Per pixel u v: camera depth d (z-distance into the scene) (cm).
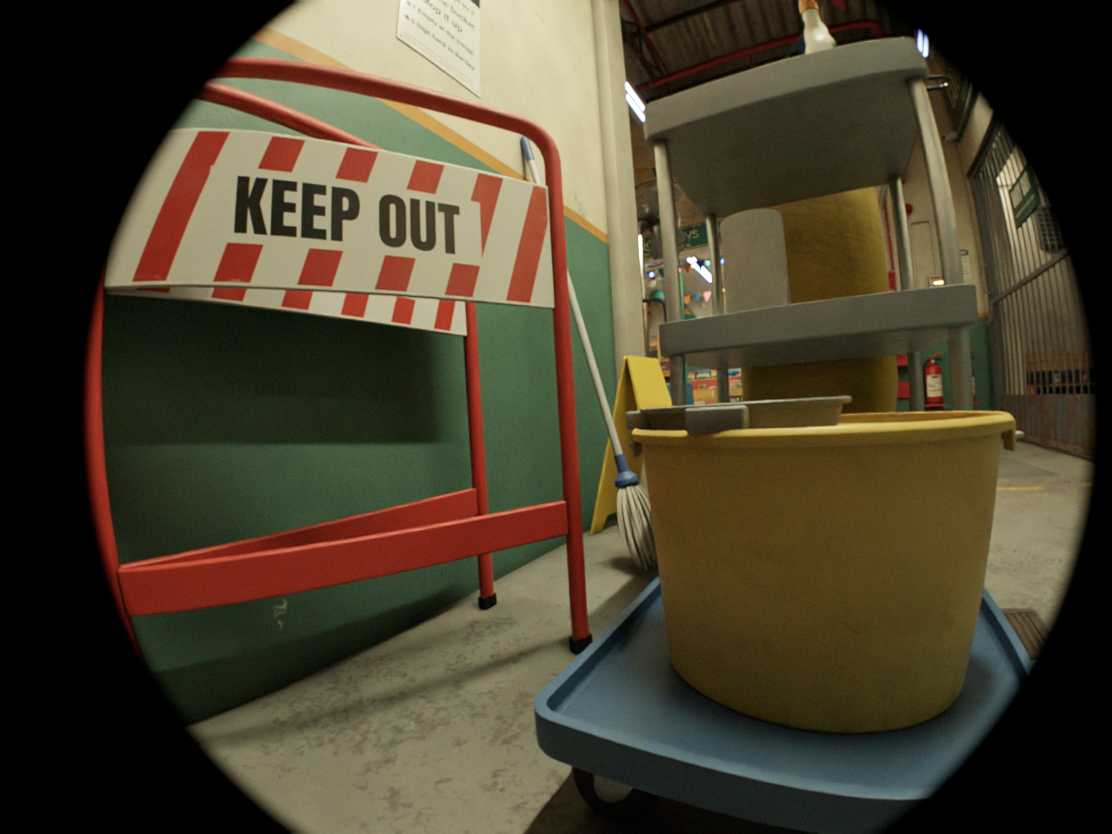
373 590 84.6
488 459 116.2
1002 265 315.8
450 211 66.7
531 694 66.2
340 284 57.9
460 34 110.0
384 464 88.8
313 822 39.2
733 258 74.8
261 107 58.7
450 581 102.6
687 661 43.8
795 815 26.8
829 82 58.3
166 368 55.8
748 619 37.4
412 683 69.6
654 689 43.9
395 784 47.2
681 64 481.8
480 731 57.6
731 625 38.6
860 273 95.7
